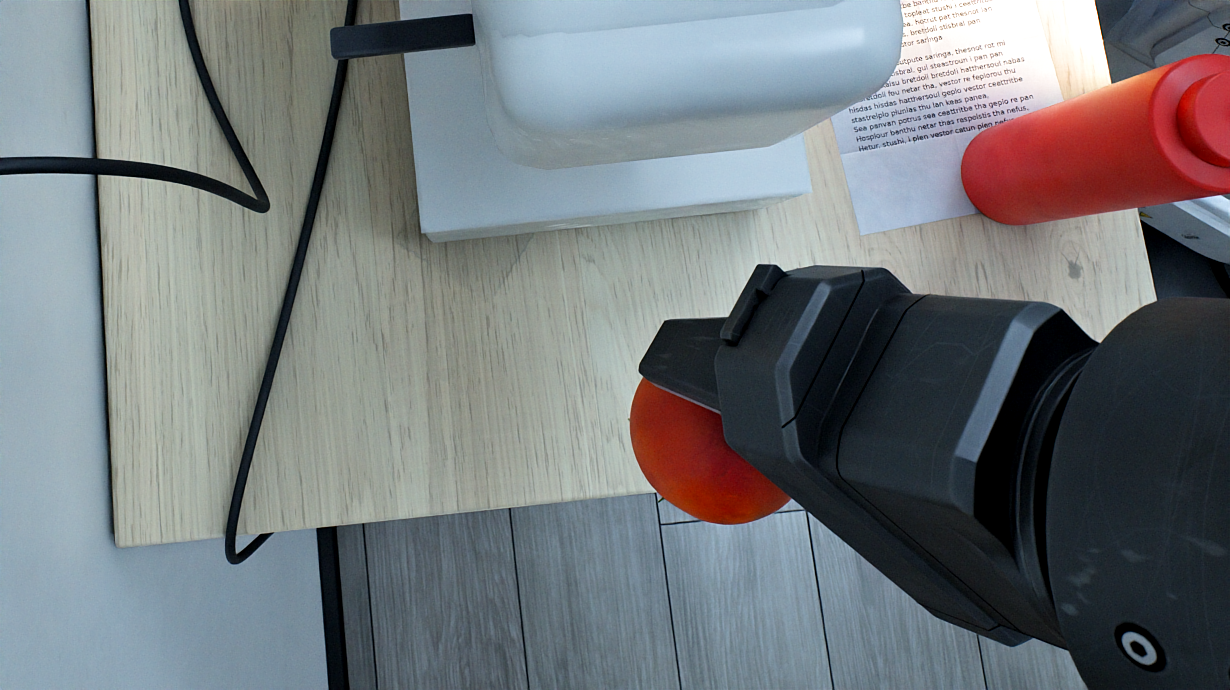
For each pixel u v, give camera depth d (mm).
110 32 571
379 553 1240
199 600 683
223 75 566
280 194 555
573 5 277
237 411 537
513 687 1214
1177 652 168
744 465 298
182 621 643
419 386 538
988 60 561
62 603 471
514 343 541
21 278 464
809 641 1217
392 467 532
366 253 550
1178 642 167
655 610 1225
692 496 307
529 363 539
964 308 229
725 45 279
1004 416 208
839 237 548
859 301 246
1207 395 174
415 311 544
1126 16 855
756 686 1210
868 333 245
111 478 548
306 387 539
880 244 547
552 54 279
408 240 550
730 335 252
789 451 235
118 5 573
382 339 542
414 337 542
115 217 554
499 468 531
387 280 547
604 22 278
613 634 1222
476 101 475
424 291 546
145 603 580
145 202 556
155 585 600
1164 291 1110
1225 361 177
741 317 254
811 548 1235
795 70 280
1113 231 546
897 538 245
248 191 556
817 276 251
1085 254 544
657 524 1241
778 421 237
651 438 314
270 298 546
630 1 278
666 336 315
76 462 504
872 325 246
